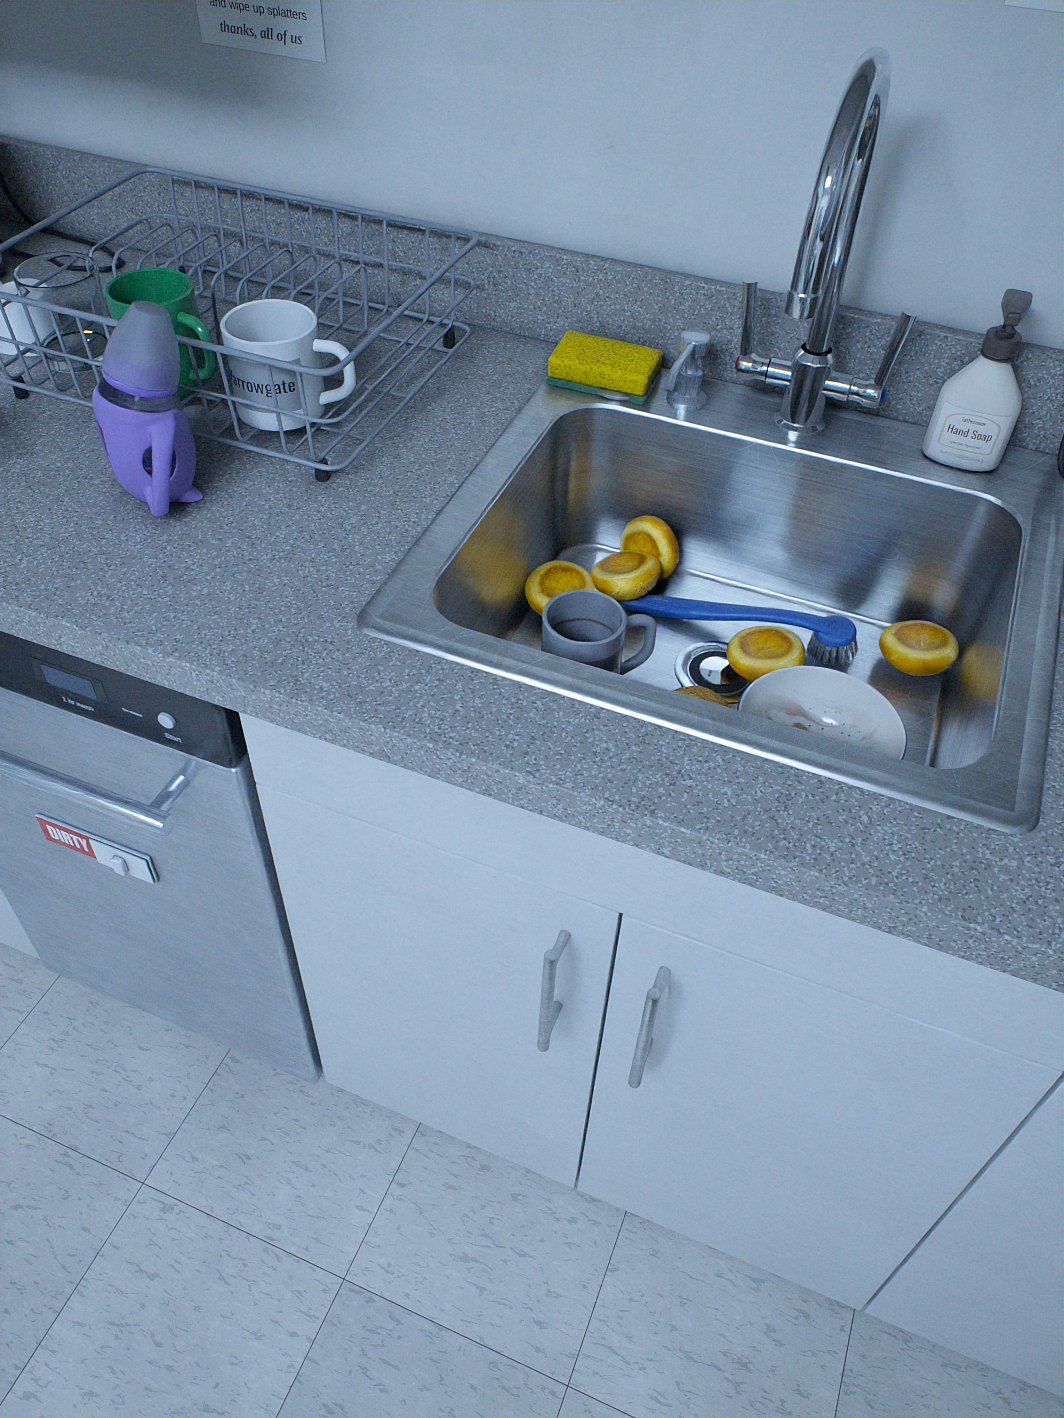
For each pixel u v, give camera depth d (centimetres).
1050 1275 104.8
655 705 82.8
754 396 114.6
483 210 116.7
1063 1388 120.8
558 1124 125.7
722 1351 133.9
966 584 108.8
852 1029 90.0
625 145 106.5
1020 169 95.0
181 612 89.1
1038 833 75.6
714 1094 106.5
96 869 124.9
